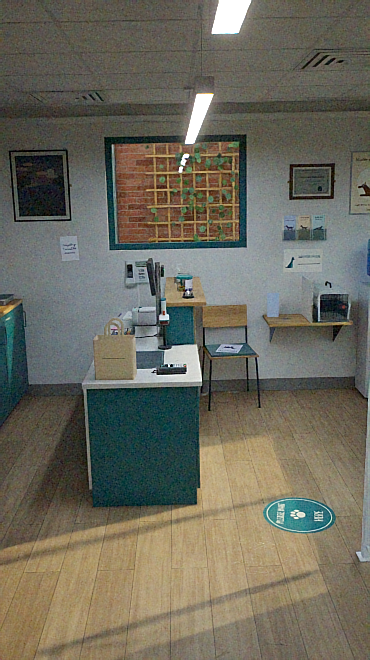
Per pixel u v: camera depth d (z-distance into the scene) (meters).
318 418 4.991
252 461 4.229
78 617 2.712
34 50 3.138
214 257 5.452
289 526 3.404
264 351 5.644
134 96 4.725
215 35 2.911
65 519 3.528
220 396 5.572
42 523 3.491
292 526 3.403
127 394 3.513
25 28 2.717
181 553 3.174
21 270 5.450
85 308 5.532
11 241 5.394
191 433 3.570
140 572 3.023
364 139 5.255
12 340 5.147
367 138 5.253
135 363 3.597
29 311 5.530
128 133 5.214
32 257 5.427
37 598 2.845
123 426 3.554
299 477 3.980
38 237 5.390
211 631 2.609
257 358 5.657
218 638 2.567
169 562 3.099
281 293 5.530
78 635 2.602
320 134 5.240
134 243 5.472
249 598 2.814
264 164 5.286
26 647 2.539
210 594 2.847
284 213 5.378
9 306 5.126
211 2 1.303
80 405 5.414
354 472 4.034
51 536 3.357
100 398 3.516
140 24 2.691
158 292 4.502
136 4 2.402
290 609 2.735
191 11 2.512
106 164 5.314
